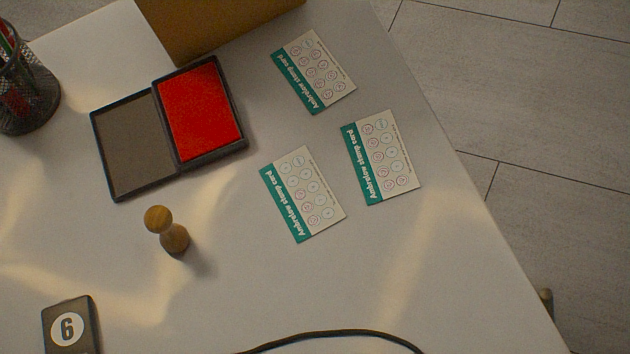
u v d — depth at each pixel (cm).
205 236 95.4
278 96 100.6
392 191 92.7
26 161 104.3
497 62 197.0
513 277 86.5
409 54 202.6
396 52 99.7
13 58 98.2
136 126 102.7
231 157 98.7
